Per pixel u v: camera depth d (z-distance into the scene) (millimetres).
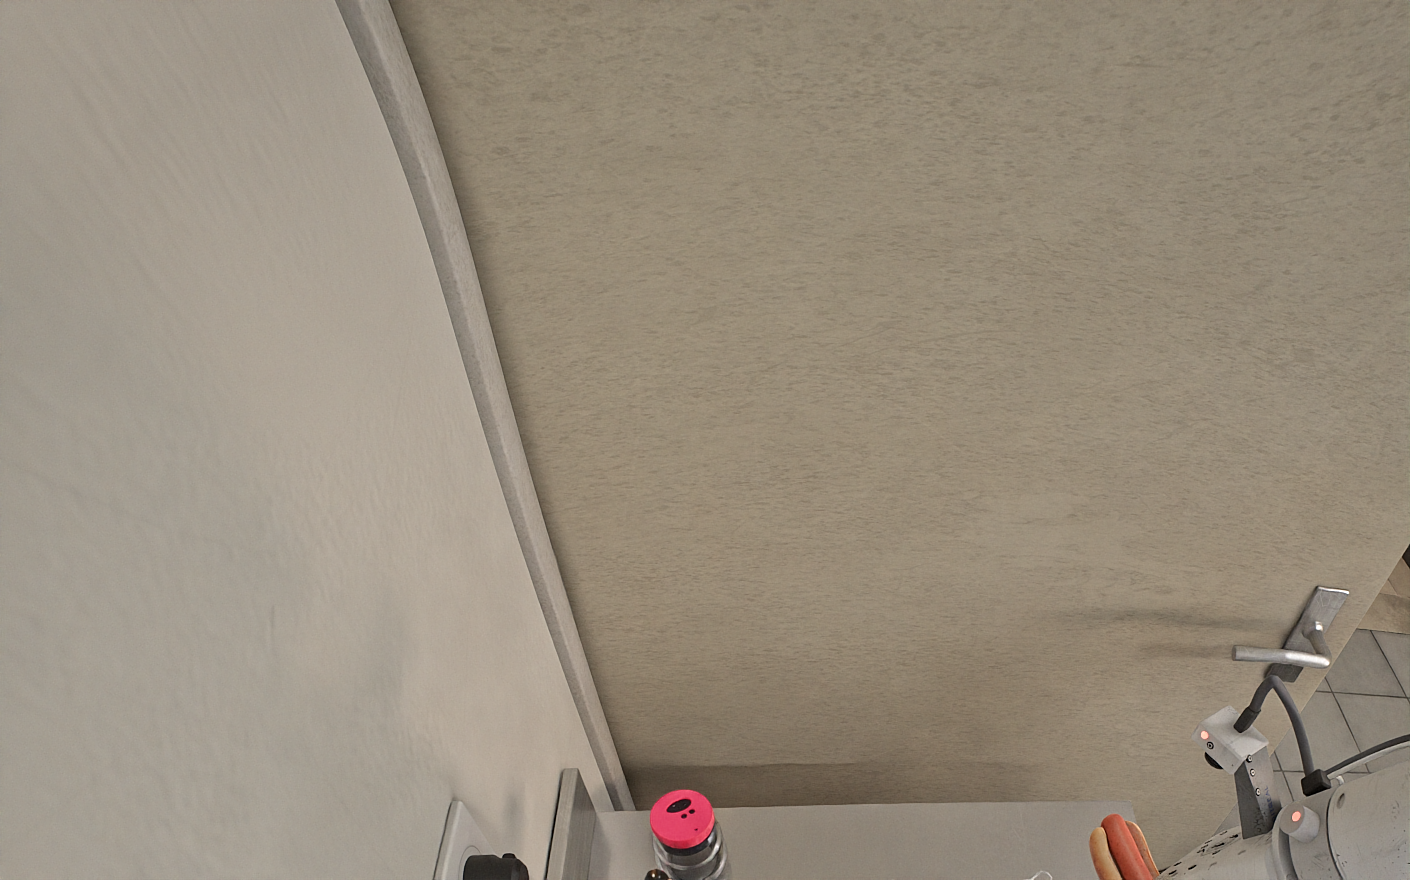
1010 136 405
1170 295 491
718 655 864
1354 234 439
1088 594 773
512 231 456
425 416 448
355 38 334
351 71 331
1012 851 829
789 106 394
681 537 723
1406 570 2418
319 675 359
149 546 230
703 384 582
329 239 315
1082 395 578
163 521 236
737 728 975
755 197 445
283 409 299
